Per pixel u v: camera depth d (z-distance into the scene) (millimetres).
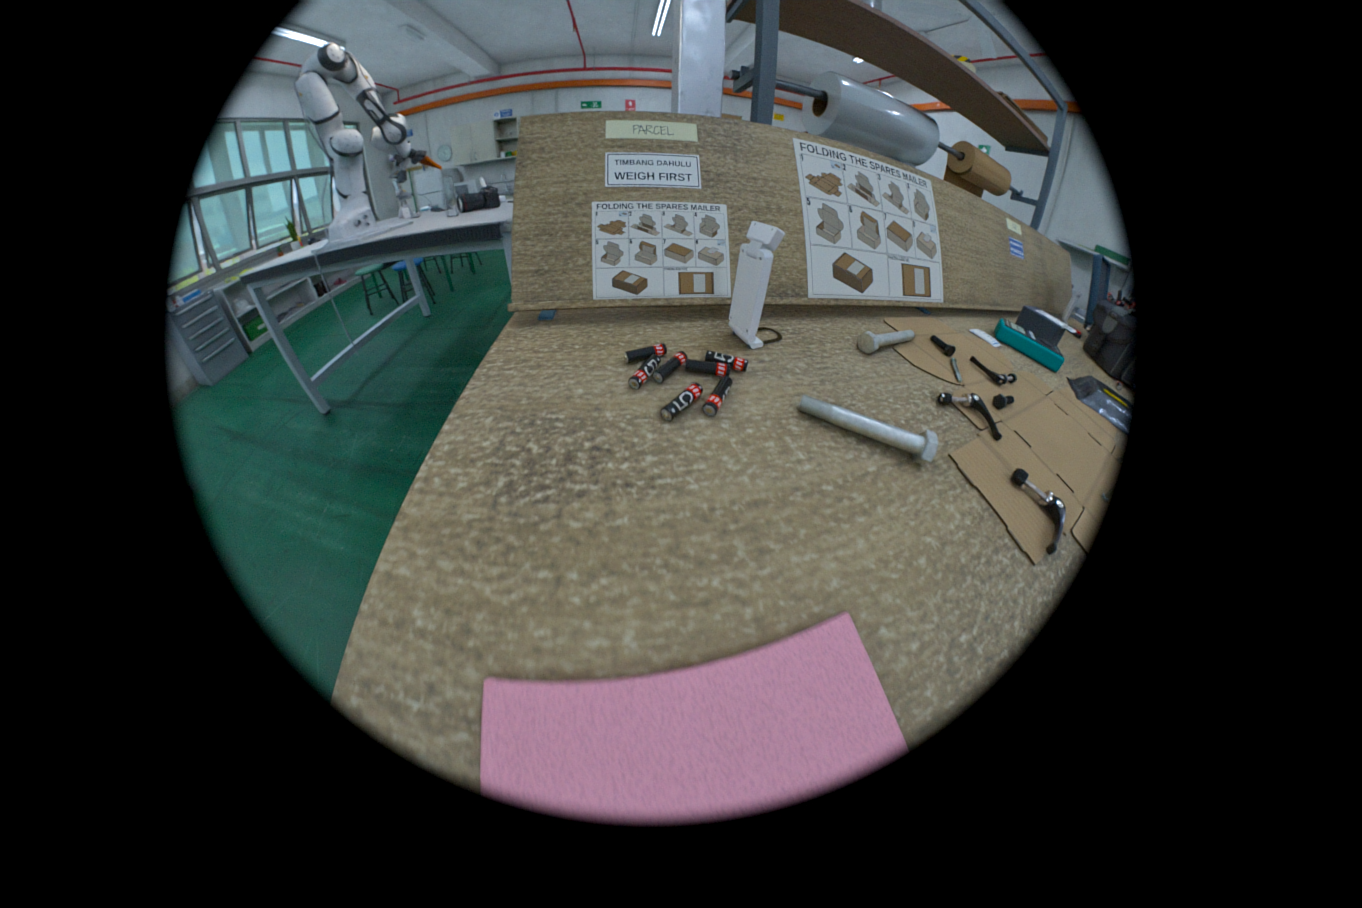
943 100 645
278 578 373
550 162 378
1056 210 1194
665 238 403
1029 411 208
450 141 3794
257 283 628
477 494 170
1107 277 357
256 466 668
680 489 186
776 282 425
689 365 295
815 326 403
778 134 410
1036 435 175
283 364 1383
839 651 84
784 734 55
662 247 403
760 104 487
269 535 470
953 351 321
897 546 131
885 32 424
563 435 225
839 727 52
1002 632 57
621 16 2338
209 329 962
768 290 425
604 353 331
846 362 321
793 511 167
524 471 192
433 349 1694
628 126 385
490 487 177
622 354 330
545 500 173
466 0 1550
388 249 649
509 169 4253
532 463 199
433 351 1673
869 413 243
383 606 91
